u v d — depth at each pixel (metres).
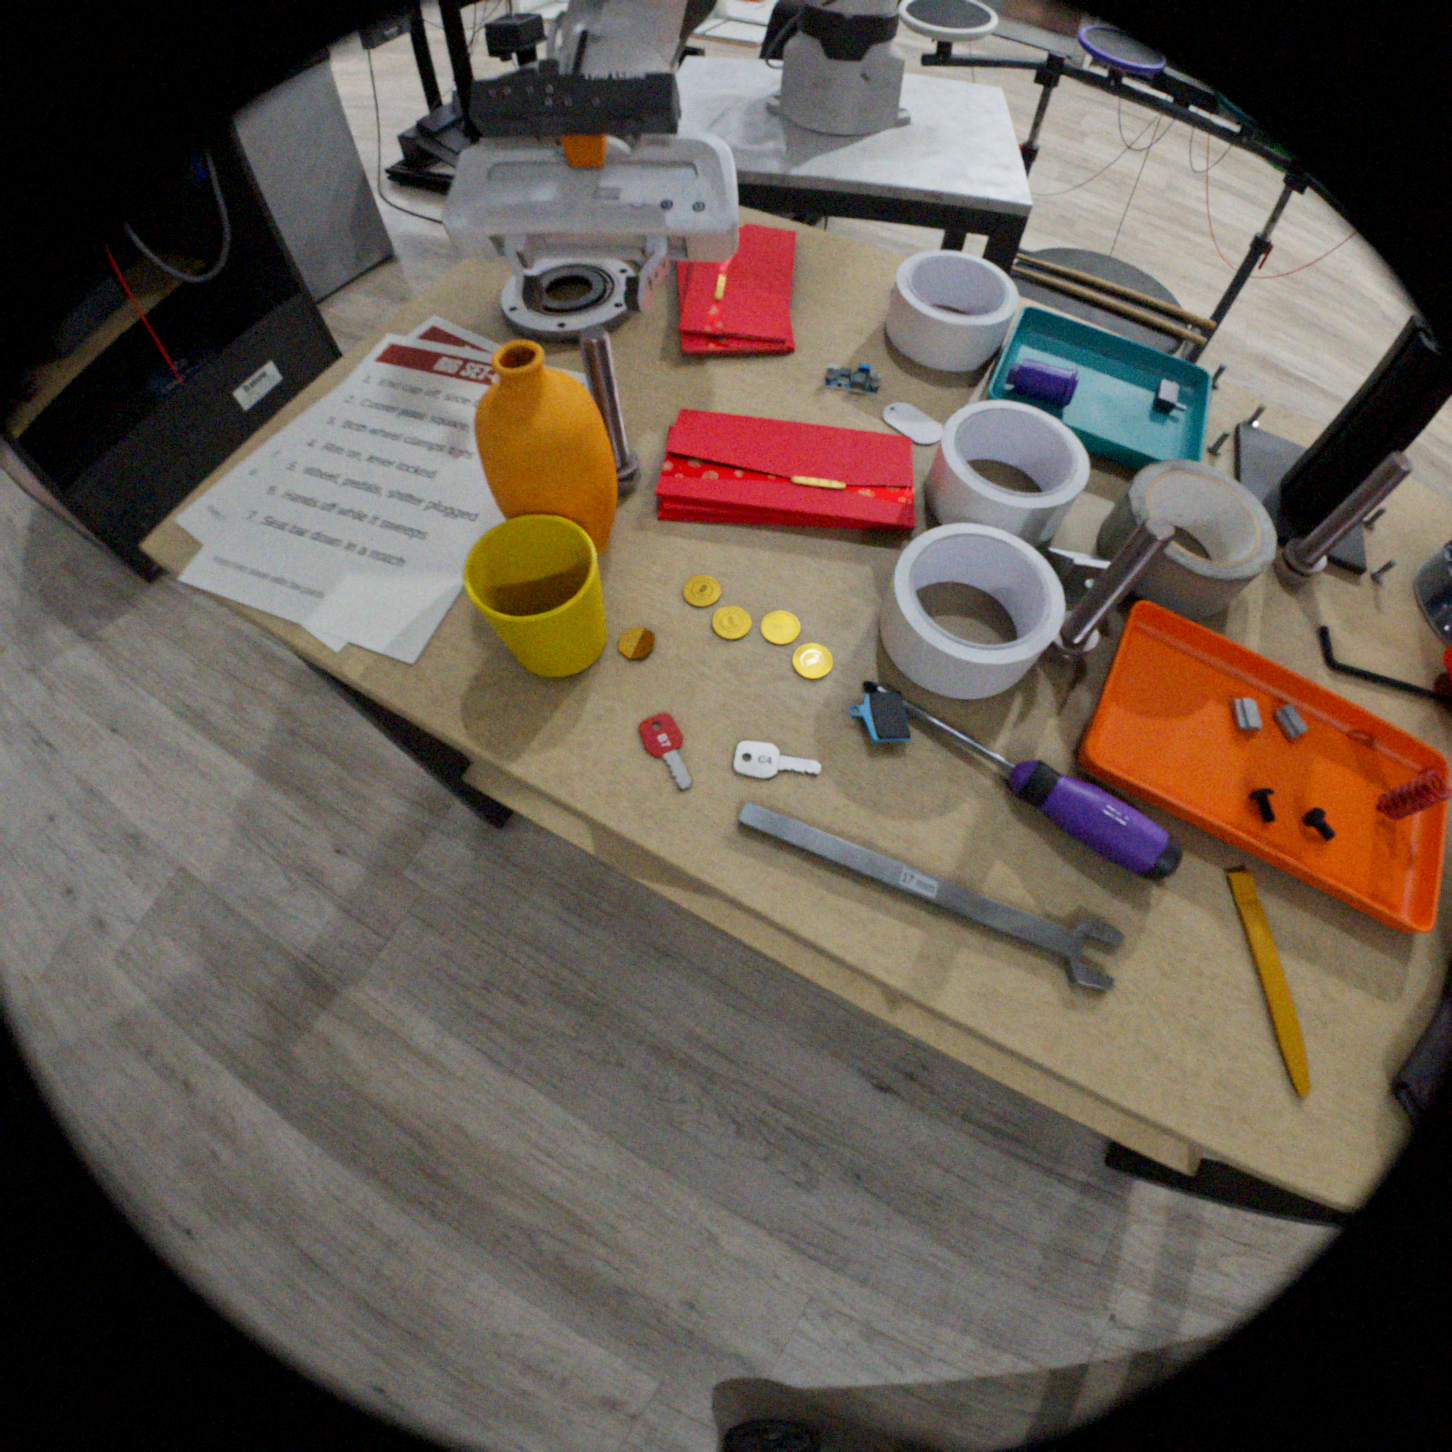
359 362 0.546
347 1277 0.849
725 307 0.552
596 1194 0.913
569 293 0.583
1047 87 1.239
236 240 1.232
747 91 0.824
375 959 1.042
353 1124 0.939
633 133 0.383
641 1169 0.928
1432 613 0.451
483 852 1.117
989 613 0.444
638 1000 1.026
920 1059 0.994
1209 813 0.385
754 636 0.435
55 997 0.986
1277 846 0.376
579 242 0.445
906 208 0.739
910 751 0.403
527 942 1.059
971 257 0.537
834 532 0.470
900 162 0.740
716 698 0.416
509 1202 0.904
